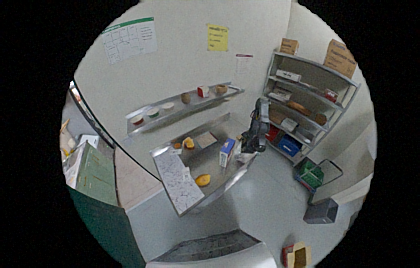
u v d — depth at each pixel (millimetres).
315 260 490
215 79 803
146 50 367
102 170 1073
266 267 248
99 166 1037
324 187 1036
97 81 277
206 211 1199
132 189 1309
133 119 460
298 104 1321
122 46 269
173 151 851
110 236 483
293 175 1537
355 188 485
